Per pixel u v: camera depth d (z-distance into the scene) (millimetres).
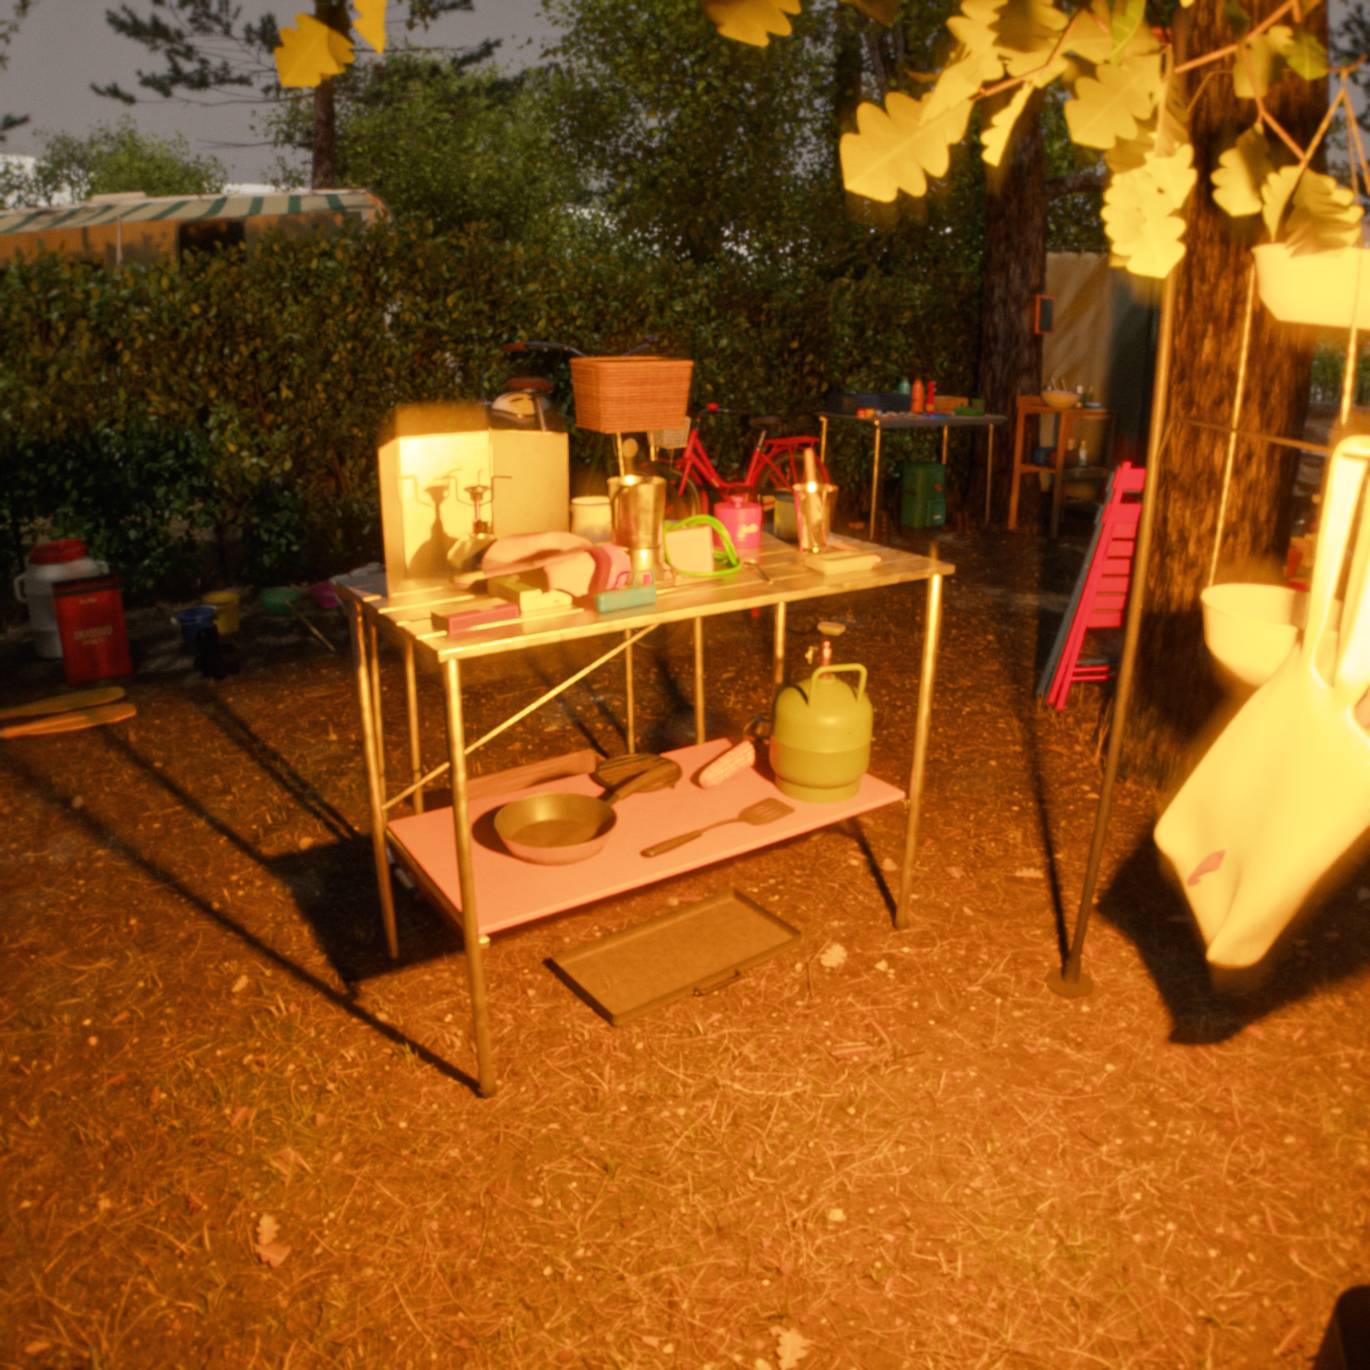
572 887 1701
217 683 3605
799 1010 1887
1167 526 2615
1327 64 908
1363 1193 1351
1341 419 7082
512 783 2530
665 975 1983
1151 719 2755
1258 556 2511
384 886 1943
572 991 1937
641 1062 1749
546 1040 1799
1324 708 1198
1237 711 2629
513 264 5284
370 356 4929
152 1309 1199
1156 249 921
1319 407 7213
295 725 3228
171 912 2159
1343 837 1182
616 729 3214
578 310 5384
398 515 1714
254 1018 1826
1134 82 759
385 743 3097
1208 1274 1255
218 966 1976
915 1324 1224
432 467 1750
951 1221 1392
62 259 4314
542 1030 1825
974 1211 1402
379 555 5129
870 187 813
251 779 2833
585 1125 1596
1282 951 2004
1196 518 2541
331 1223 1377
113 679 3643
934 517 6051
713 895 2219
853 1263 1325
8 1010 1786
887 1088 1676
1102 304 6262
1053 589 4974
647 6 8444
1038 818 2626
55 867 2318
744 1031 1831
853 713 1948
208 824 2565
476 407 5182
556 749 3061
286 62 918
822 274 9578
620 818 1942
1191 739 2670
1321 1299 1185
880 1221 1399
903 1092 1665
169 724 3223
